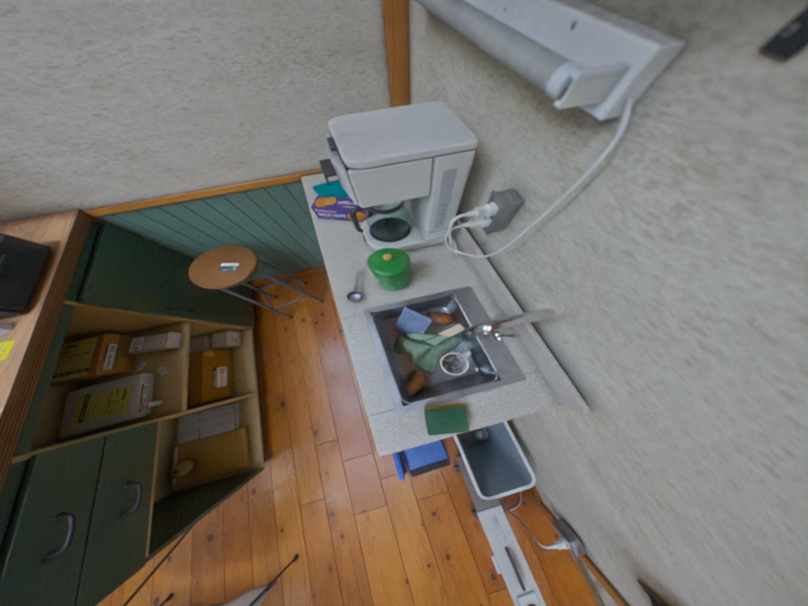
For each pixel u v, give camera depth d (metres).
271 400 1.282
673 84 0.179
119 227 0.863
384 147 0.340
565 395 0.441
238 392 1.209
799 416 0.184
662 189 0.209
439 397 0.481
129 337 0.942
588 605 0.910
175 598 0.949
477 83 0.380
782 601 0.248
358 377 0.505
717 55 0.155
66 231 0.705
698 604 0.366
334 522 1.042
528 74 0.213
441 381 0.626
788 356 0.177
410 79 0.611
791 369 0.178
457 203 0.486
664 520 0.365
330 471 1.128
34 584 0.437
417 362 0.640
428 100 0.562
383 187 0.388
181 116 0.580
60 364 0.816
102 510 0.551
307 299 1.565
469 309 0.570
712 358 0.223
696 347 0.232
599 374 0.375
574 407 0.428
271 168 0.778
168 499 0.957
